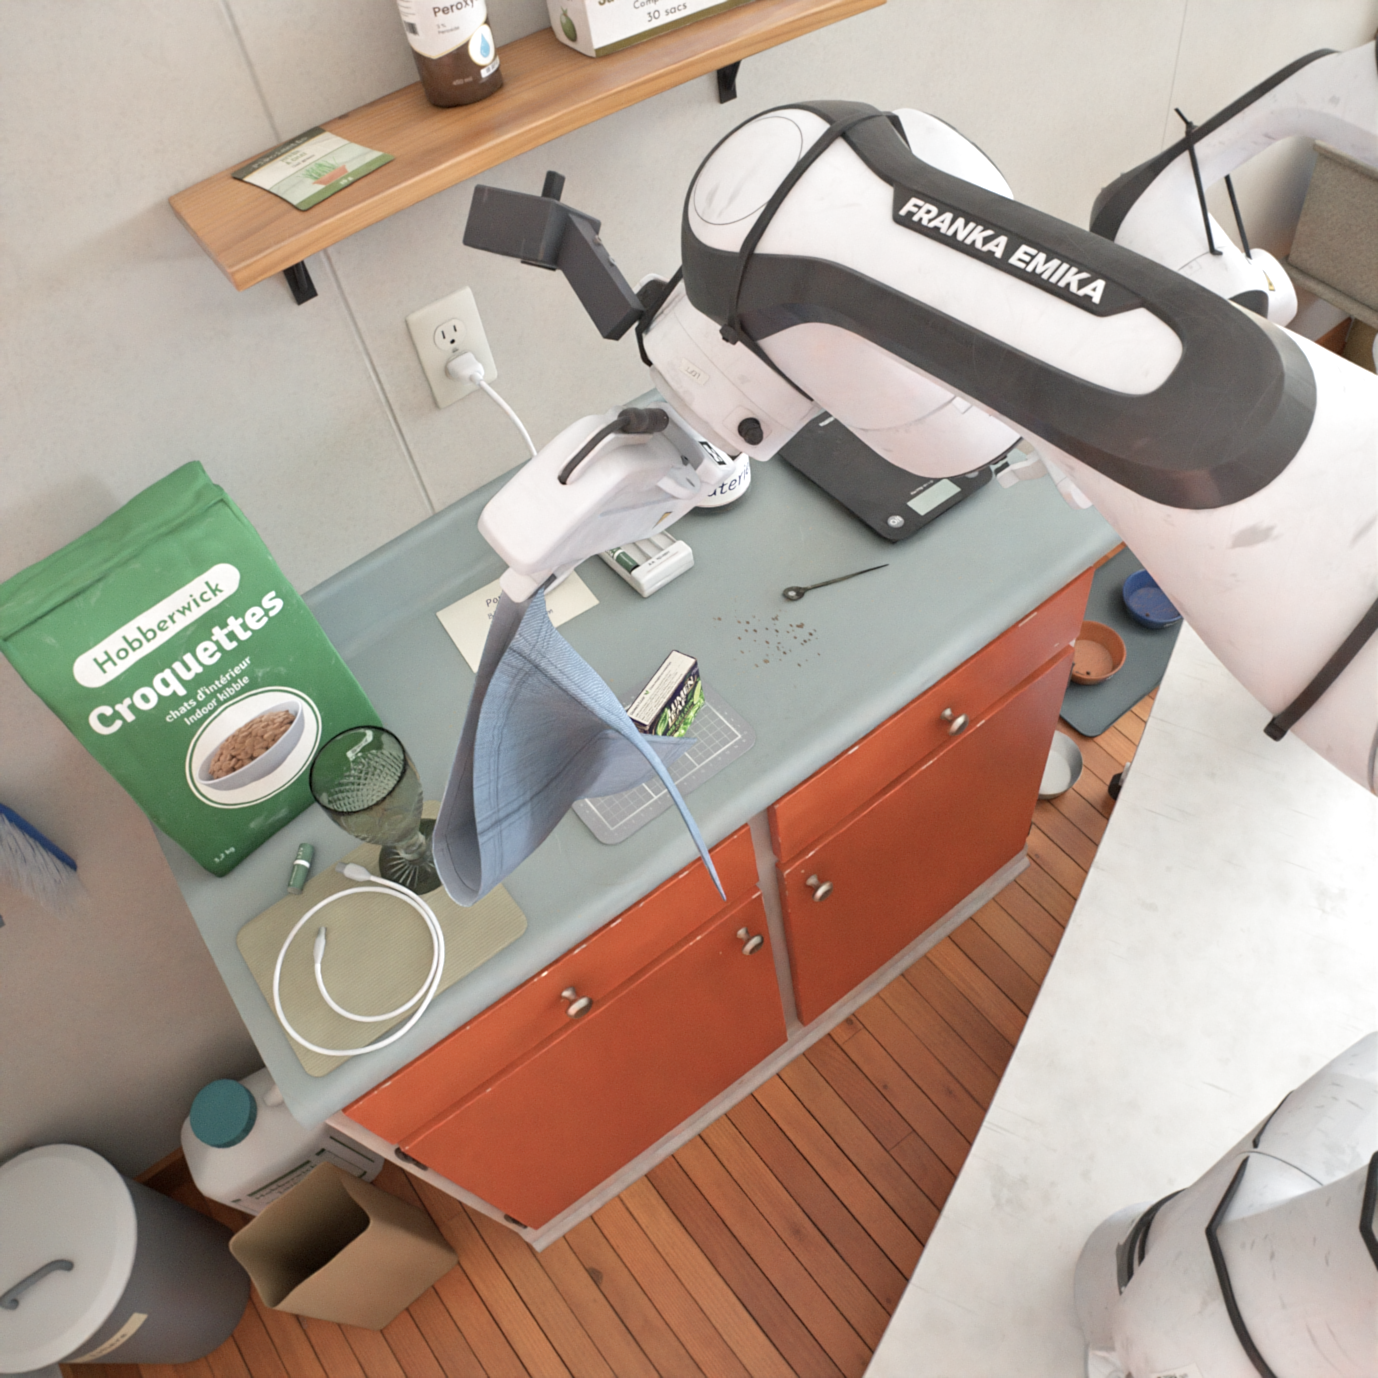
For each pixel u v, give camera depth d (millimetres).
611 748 812
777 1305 1478
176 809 927
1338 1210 432
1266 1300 446
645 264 1121
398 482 1103
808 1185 1575
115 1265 1221
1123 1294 517
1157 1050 908
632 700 1092
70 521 895
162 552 813
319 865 1018
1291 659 288
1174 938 966
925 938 1763
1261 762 1060
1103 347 295
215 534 837
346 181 747
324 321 937
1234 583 290
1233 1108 870
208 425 927
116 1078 1395
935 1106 1625
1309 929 953
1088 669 2051
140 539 799
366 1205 1311
